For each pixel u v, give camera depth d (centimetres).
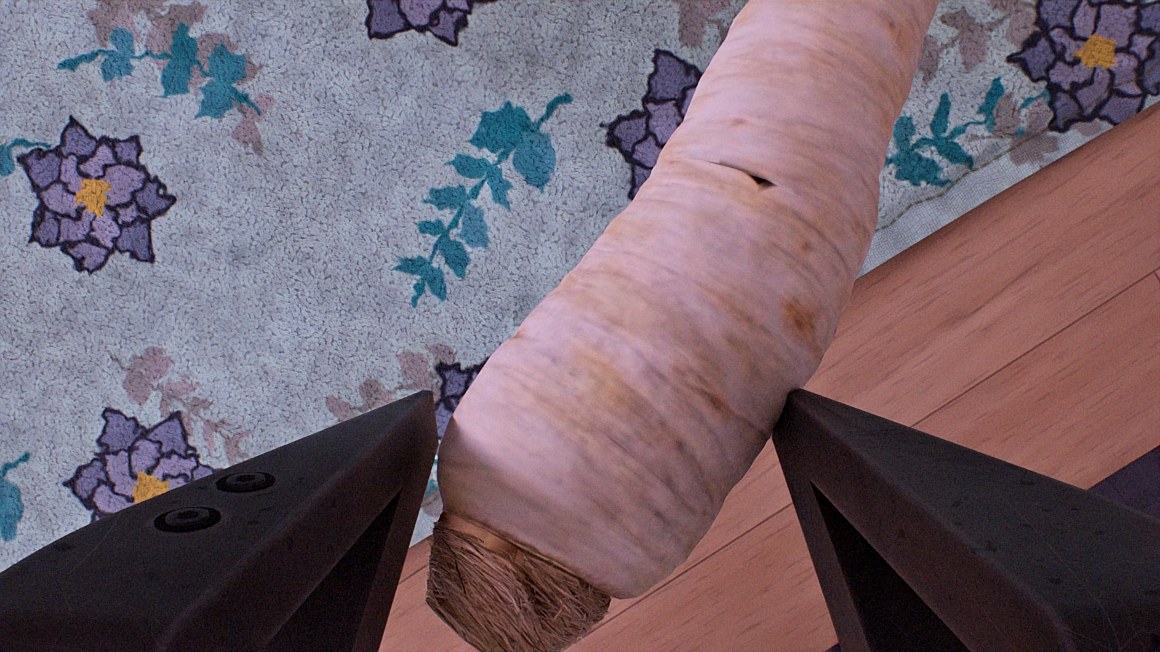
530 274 26.0
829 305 13.6
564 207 25.8
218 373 26.9
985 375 25.6
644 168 25.5
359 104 25.9
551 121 25.5
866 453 10.9
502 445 12.6
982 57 24.6
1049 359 25.5
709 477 13.0
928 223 25.1
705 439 12.7
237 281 26.6
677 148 14.1
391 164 25.9
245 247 26.5
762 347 13.0
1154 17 24.2
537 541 12.5
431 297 26.3
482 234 26.0
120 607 7.5
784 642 26.8
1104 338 25.3
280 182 26.2
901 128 24.9
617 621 27.1
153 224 26.6
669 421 12.6
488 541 12.6
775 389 13.4
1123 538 8.3
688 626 27.0
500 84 25.5
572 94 25.4
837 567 12.0
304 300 26.5
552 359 12.9
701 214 13.1
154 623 7.3
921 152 24.9
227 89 26.1
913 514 9.5
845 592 11.8
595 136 25.5
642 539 12.6
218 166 26.3
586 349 12.8
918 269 25.5
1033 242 25.2
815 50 13.6
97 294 27.0
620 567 12.7
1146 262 25.0
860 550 12.1
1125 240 25.0
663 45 25.1
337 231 26.2
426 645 27.6
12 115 26.6
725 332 12.8
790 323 13.0
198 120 26.2
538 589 12.6
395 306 26.3
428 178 25.9
